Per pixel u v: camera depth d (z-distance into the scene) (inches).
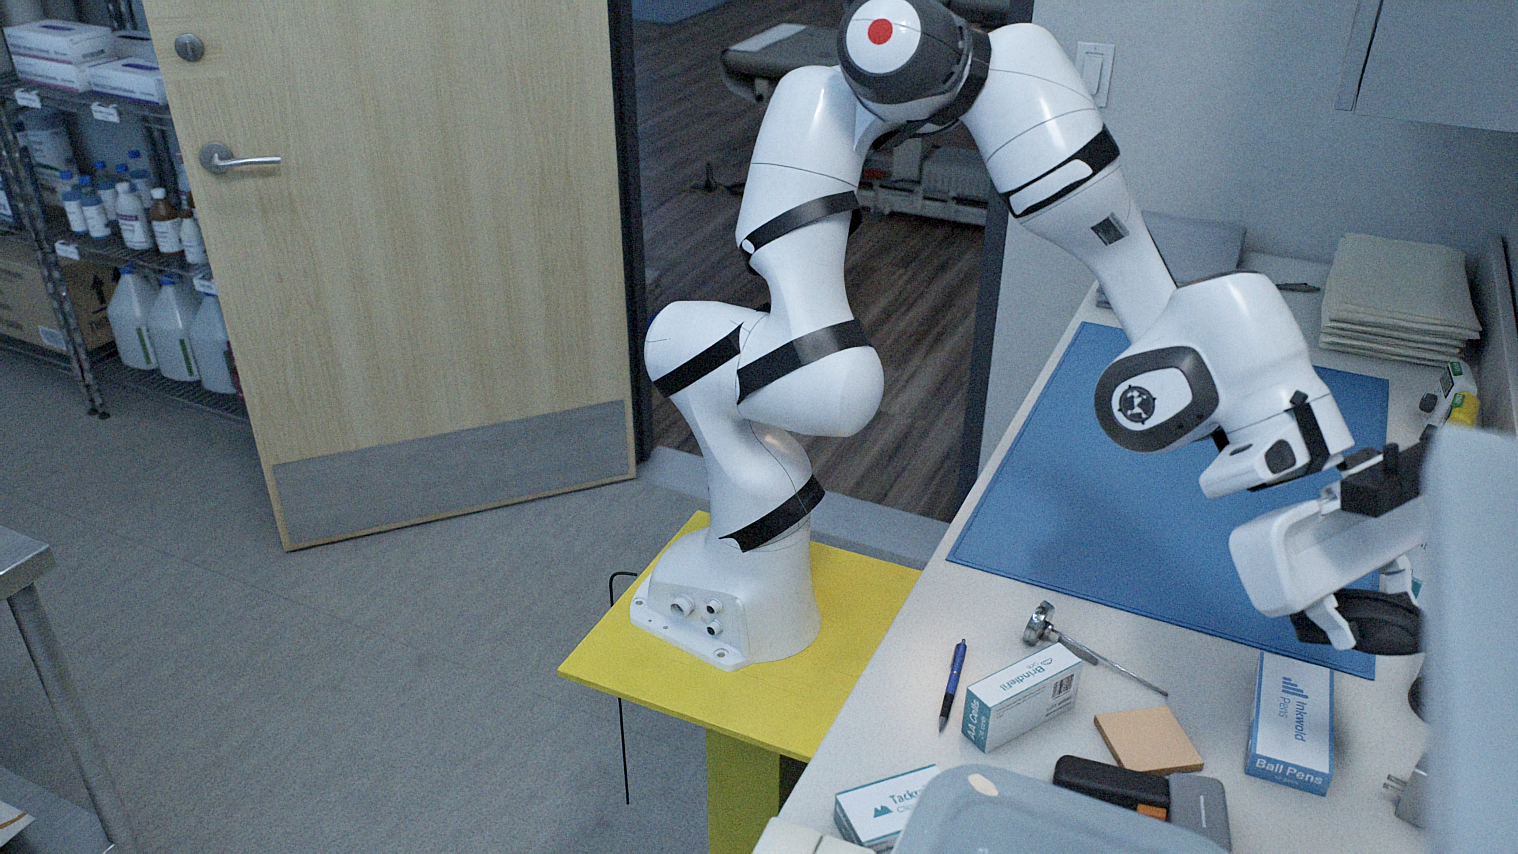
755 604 49.52
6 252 134.95
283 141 94.97
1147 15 82.19
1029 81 40.54
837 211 43.76
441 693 96.94
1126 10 82.65
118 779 88.97
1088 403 66.30
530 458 118.15
